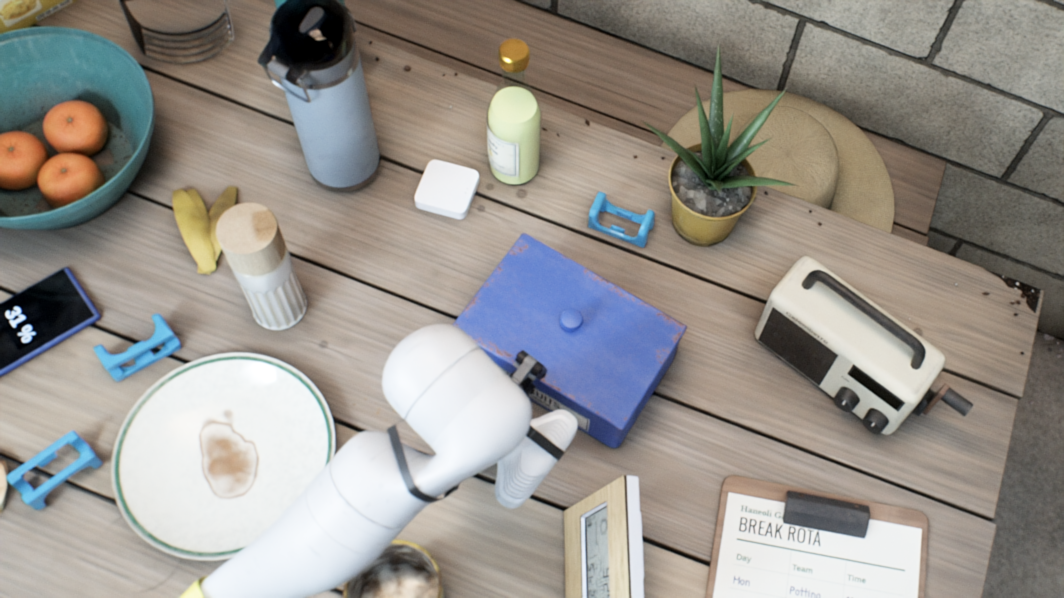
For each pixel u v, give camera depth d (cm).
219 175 124.2
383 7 176.1
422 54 172.9
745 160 126.4
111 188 111.3
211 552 103.5
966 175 186.5
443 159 130.0
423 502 75.5
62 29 118.4
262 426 111.1
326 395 114.3
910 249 134.9
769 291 128.9
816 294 116.5
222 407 111.4
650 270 127.6
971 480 121.9
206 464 108.4
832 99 181.5
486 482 112.9
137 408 108.5
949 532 118.5
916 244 135.4
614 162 133.7
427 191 125.9
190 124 126.7
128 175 113.7
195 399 110.9
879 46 168.0
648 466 116.5
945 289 133.0
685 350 123.6
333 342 117.1
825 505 115.7
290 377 112.9
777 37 173.5
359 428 113.7
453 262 124.0
